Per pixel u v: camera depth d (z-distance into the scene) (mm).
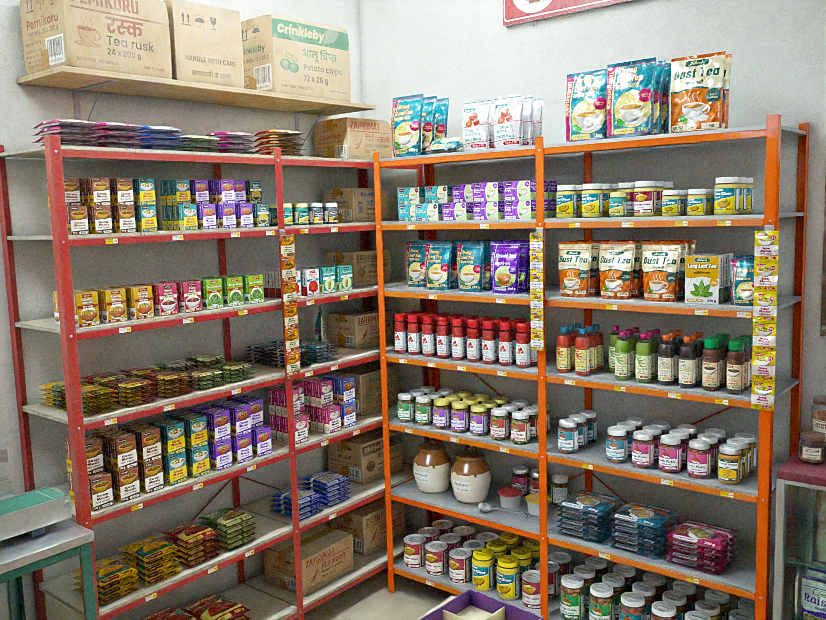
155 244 3157
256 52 3255
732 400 2620
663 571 2846
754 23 2816
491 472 3780
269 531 3256
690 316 3081
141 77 2721
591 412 3205
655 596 3067
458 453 3541
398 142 3442
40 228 2797
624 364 2884
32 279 2784
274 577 3538
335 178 3921
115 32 2654
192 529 3014
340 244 3973
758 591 2634
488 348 3254
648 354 2825
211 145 2905
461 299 3285
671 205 2700
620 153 3189
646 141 2709
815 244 2770
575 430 3068
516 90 3461
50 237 2479
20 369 2761
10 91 2693
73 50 2542
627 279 2848
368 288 3576
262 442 3158
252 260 3543
